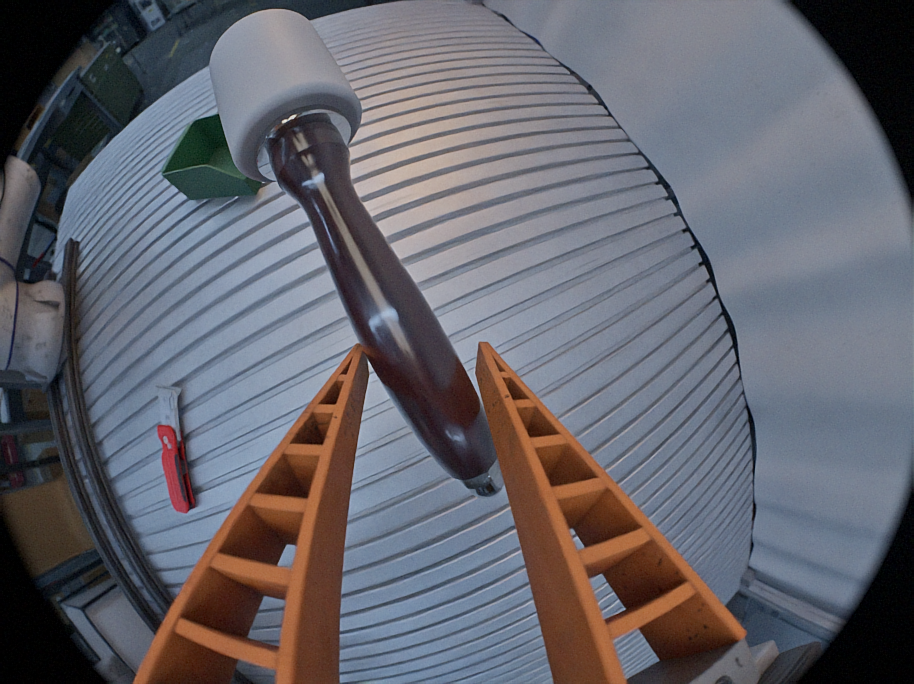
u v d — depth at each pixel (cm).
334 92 7.1
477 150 33.2
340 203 8.5
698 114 23.9
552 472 7.4
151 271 25.7
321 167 8.0
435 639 26.2
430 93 33.9
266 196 29.0
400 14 36.3
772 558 27.4
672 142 31.7
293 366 27.8
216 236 27.7
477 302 30.9
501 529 28.7
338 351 28.5
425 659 25.1
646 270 36.1
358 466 27.6
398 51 34.4
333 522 5.3
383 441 29.3
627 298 33.6
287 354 28.9
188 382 25.6
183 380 26.3
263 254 28.4
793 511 23.7
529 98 35.9
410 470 28.2
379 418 28.4
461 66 35.2
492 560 29.0
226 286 27.4
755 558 32.6
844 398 14.6
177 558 21.8
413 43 35.0
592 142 37.0
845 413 14.5
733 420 35.2
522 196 34.5
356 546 26.9
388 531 28.2
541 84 36.9
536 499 5.5
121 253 24.8
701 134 26.0
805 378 22.4
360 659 24.0
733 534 33.6
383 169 31.6
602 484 5.4
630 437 31.8
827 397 18.1
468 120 33.7
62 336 17.9
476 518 29.6
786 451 28.2
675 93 24.5
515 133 34.4
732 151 23.1
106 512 17.5
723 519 33.4
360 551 26.4
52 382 17.7
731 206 27.7
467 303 30.8
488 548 28.2
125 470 22.0
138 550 19.6
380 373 9.6
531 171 35.0
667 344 34.0
